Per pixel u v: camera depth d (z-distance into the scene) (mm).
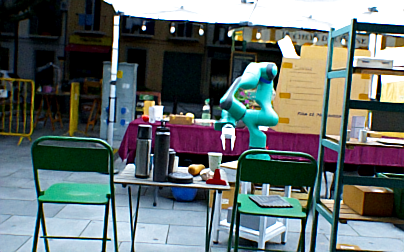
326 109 2250
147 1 4803
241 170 2074
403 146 1970
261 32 7210
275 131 3604
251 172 2065
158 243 2829
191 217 3440
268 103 2843
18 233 2835
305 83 3563
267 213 2127
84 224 3100
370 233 3343
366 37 7252
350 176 1970
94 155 2050
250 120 2845
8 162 5120
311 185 2054
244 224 2818
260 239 2672
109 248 2686
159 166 2018
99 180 4503
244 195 2462
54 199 2119
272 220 2894
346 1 4768
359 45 7241
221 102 2599
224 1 4817
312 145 3572
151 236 2949
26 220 3101
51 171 4781
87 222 3148
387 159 3605
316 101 3576
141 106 7785
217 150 3529
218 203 2856
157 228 3121
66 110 10209
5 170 4673
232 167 2785
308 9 4838
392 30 1922
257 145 2831
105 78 6710
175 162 2271
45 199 2108
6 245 2622
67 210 3402
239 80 2673
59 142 6982
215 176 2052
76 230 2966
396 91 3828
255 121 2833
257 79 2730
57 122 10112
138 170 2075
